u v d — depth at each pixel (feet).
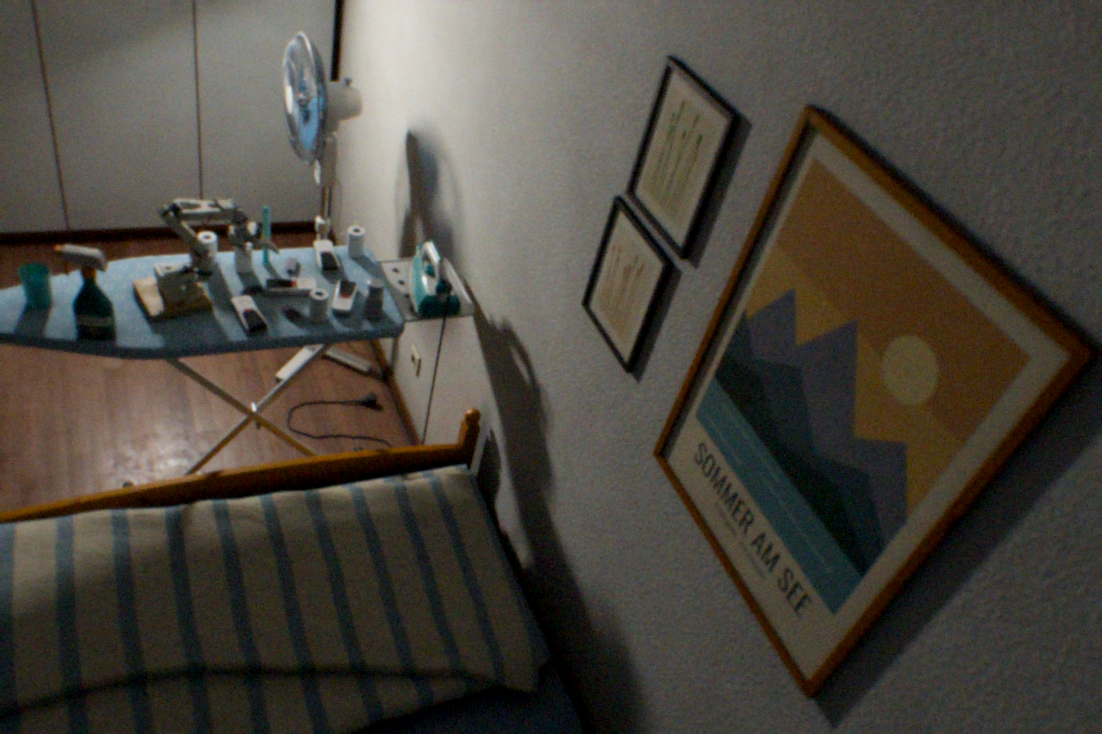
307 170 12.354
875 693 4.281
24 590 6.247
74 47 10.141
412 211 9.622
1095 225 3.076
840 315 4.160
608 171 5.907
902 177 3.781
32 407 9.655
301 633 6.485
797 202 4.326
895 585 4.020
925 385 3.771
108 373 10.253
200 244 6.856
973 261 3.465
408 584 6.994
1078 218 3.126
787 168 4.340
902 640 4.088
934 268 3.661
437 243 9.036
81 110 10.631
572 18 6.091
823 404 4.330
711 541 5.266
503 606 7.041
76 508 7.054
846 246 4.076
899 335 3.864
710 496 5.264
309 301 7.491
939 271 3.641
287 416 10.388
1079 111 3.079
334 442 10.258
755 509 4.898
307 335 7.181
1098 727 3.284
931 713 3.985
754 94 4.545
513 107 7.083
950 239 3.547
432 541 7.345
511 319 7.608
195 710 6.018
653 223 5.428
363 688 6.389
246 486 7.660
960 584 3.761
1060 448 3.287
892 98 3.779
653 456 5.825
